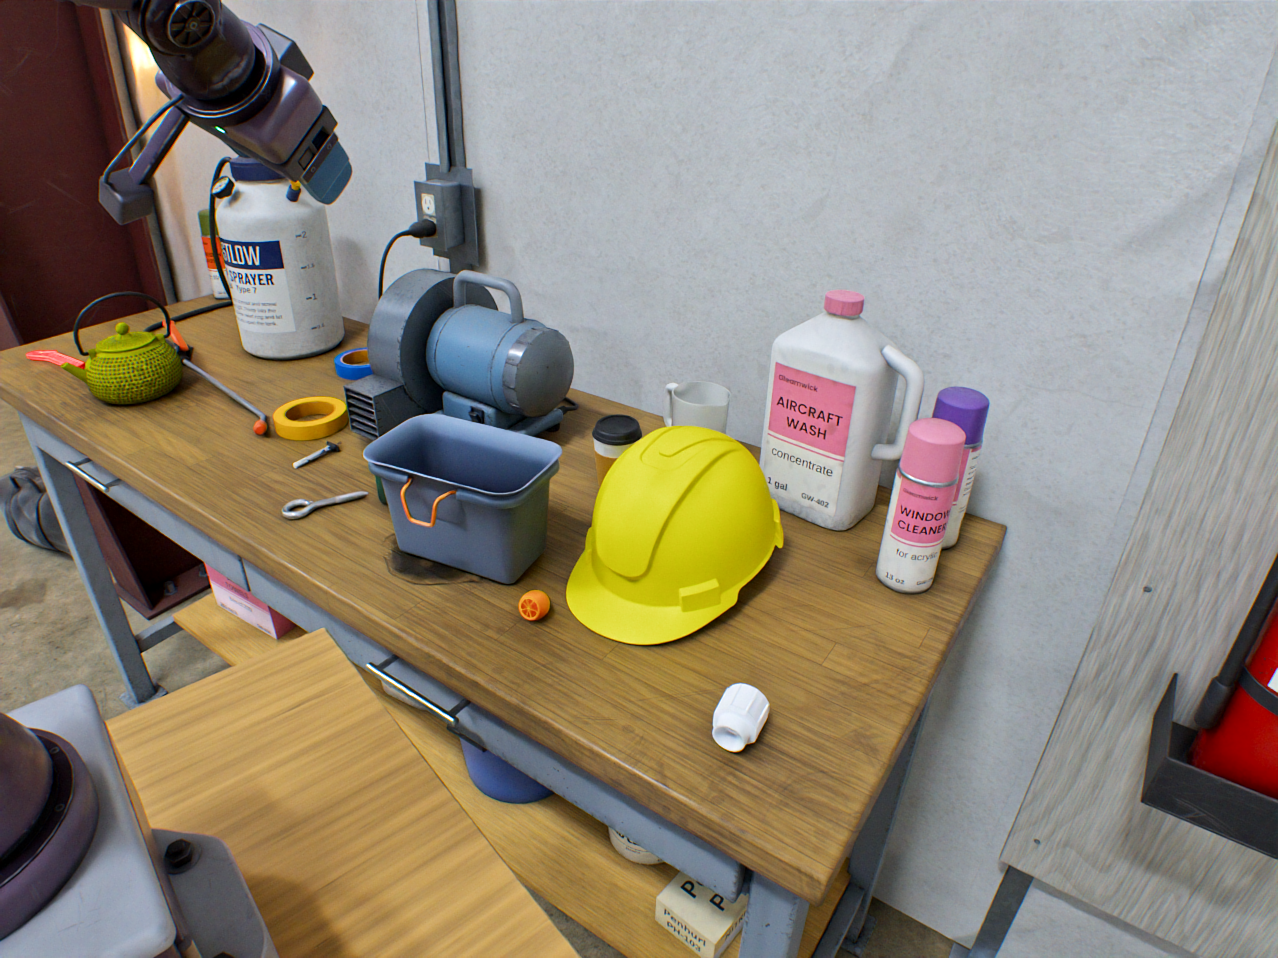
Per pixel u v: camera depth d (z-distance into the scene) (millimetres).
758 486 873
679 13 1066
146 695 1926
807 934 1287
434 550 932
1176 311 872
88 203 1856
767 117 1055
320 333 1500
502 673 790
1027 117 881
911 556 892
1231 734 846
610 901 1331
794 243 1104
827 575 946
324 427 1217
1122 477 976
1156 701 1015
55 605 2232
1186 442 879
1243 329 805
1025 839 1222
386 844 583
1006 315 981
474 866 571
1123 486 979
